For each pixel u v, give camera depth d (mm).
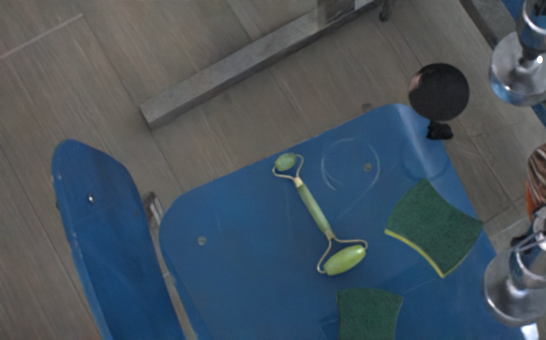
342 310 1306
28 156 2174
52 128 2189
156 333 1369
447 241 1326
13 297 2096
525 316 1288
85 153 1382
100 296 1272
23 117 2197
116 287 1324
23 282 2104
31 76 2221
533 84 1368
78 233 1290
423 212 1337
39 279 2105
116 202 1426
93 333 2074
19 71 2224
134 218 1478
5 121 2195
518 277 1192
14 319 2084
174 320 1474
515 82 1369
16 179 2161
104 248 1340
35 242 2125
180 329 1483
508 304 1292
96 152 1413
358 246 1338
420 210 1338
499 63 1377
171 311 1480
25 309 2089
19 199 2150
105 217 1377
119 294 1323
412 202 1341
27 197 2150
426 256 1338
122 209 1439
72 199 1308
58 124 2191
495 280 1301
